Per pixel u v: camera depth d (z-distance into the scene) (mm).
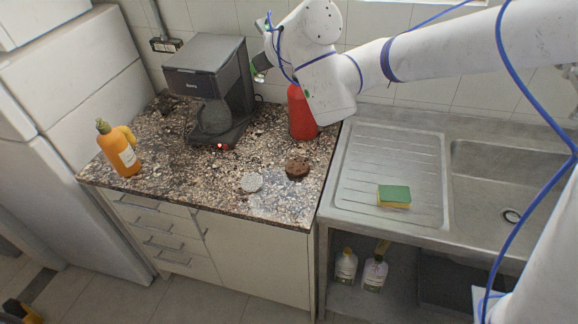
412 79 659
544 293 408
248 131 1283
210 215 1148
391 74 679
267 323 1626
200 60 1032
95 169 1174
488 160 1222
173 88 1074
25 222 1568
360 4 1039
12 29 968
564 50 417
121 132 1062
